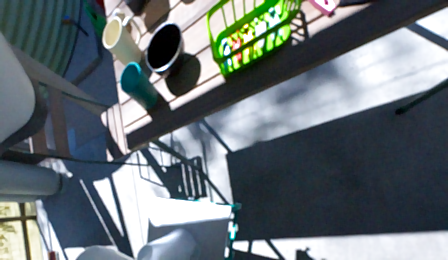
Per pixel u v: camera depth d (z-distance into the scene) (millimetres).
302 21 325
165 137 1328
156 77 499
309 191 893
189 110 452
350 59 791
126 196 1578
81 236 1987
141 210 1494
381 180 761
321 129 856
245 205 1057
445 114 666
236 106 1053
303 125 891
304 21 323
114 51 472
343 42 298
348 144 809
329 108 836
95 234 1849
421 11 254
